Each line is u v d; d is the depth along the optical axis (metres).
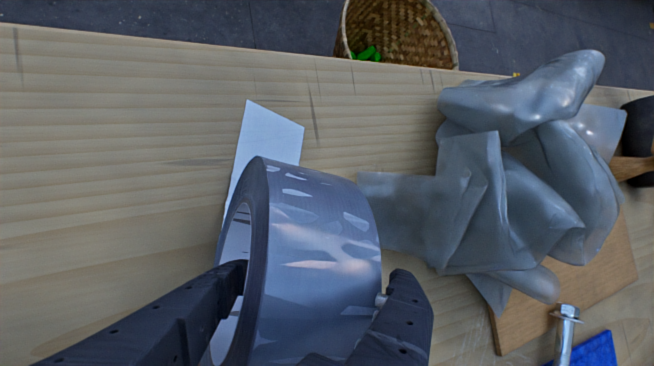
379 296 0.089
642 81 2.818
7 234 0.134
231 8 1.146
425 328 0.074
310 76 0.213
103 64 0.159
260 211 0.102
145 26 1.004
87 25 0.932
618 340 0.340
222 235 0.163
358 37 1.217
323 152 0.209
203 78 0.180
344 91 0.224
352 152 0.219
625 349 0.344
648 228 0.414
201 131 0.176
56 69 0.150
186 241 0.164
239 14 1.156
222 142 0.180
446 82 0.275
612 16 2.725
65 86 0.150
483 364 0.246
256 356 0.082
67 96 0.150
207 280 0.091
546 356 0.282
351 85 0.228
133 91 0.163
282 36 1.224
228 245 0.152
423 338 0.070
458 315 0.242
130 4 0.994
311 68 0.214
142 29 0.999
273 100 0.198
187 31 1.062
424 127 0.255
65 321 0.138
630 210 0.398
